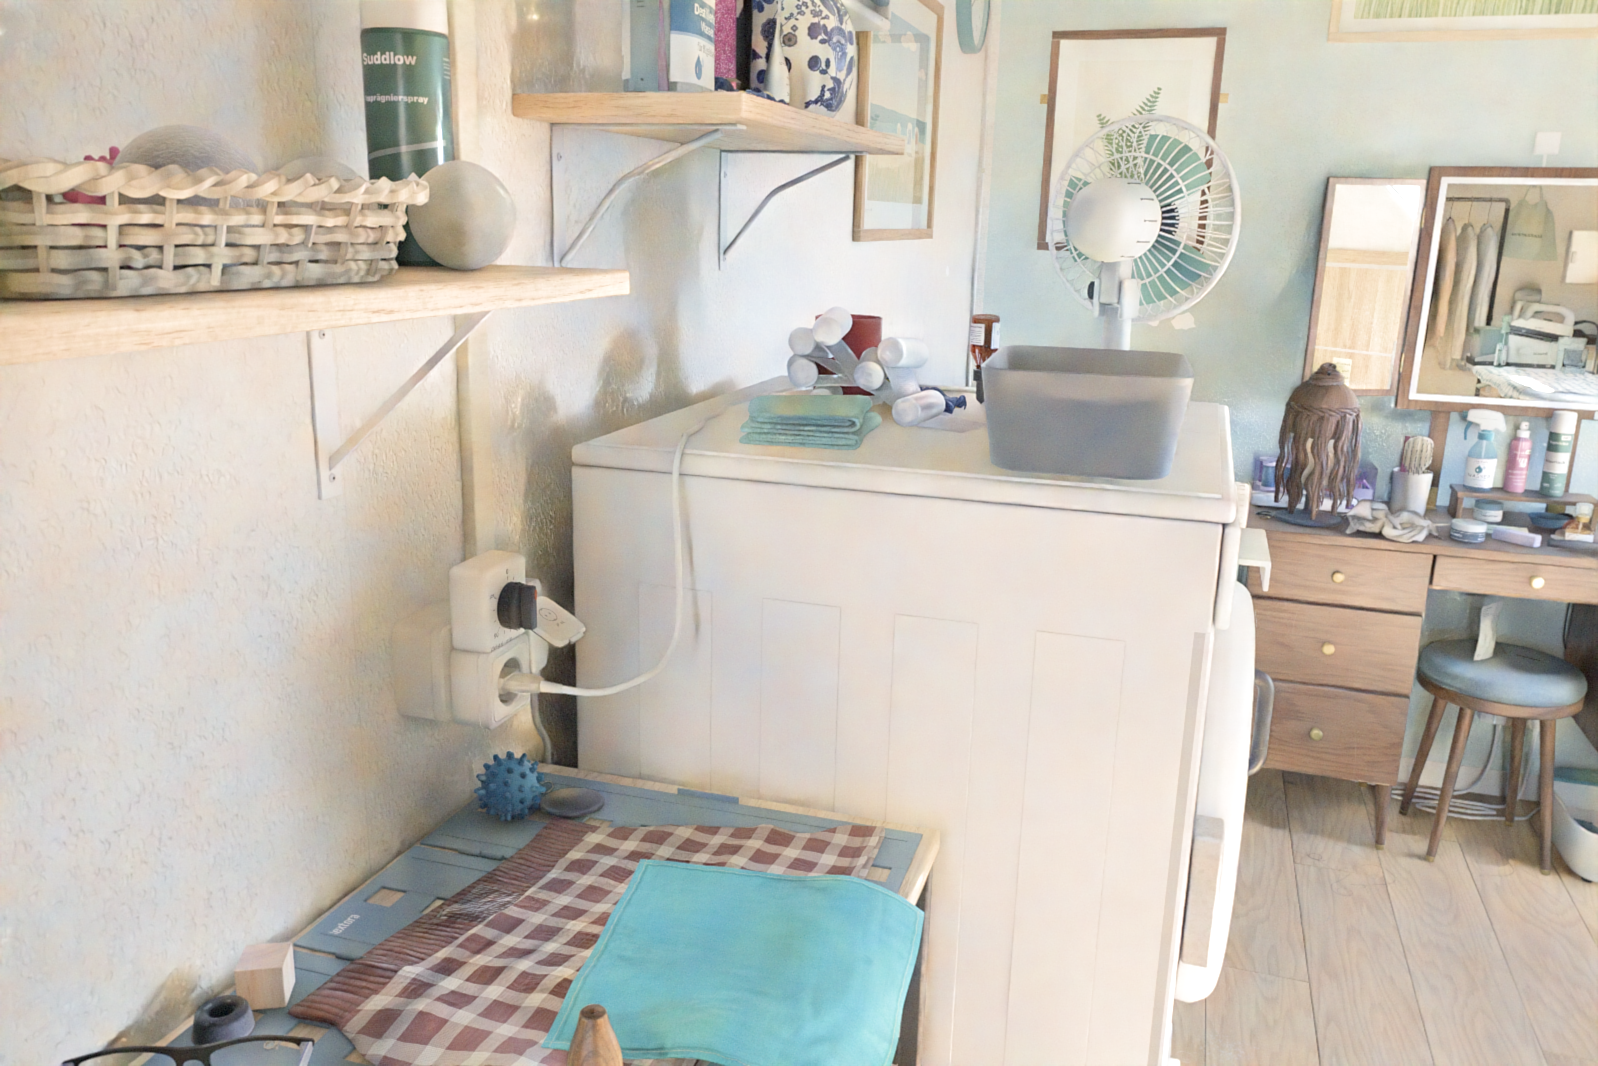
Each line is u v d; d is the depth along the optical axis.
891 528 1.096
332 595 0.944
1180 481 1.063
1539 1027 2.318
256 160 0.826
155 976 0.813
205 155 0.570
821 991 0.848
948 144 2.915
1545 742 2.822
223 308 0.536
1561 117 2.882
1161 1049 1.132
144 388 0.757
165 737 0.800
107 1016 0.778
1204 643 1.035
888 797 1.156
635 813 1.111
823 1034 0.810
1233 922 2.639
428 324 1.027
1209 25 3.061
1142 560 1.035
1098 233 1.362
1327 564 2.823
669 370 1.505
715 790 1.214
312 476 0.909
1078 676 1.074
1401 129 2.986
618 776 1.190
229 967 0.878
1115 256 1.388
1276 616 2.884
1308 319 3.145
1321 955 2.528
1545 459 2.916
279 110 0.841
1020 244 3.318
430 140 0.852
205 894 0.848
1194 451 1.206
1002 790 1.121
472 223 0.805
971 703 1.110
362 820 1.009
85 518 0.725
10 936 0.706
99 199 0.625
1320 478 2.793
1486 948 2.569
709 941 0.906
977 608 1.089
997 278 3.357
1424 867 2.889
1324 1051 2.234
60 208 0.486
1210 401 3.262
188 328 0.519
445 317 1.049
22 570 0.689
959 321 3.269
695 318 1.566
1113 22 3.125
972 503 1.069
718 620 1.170
